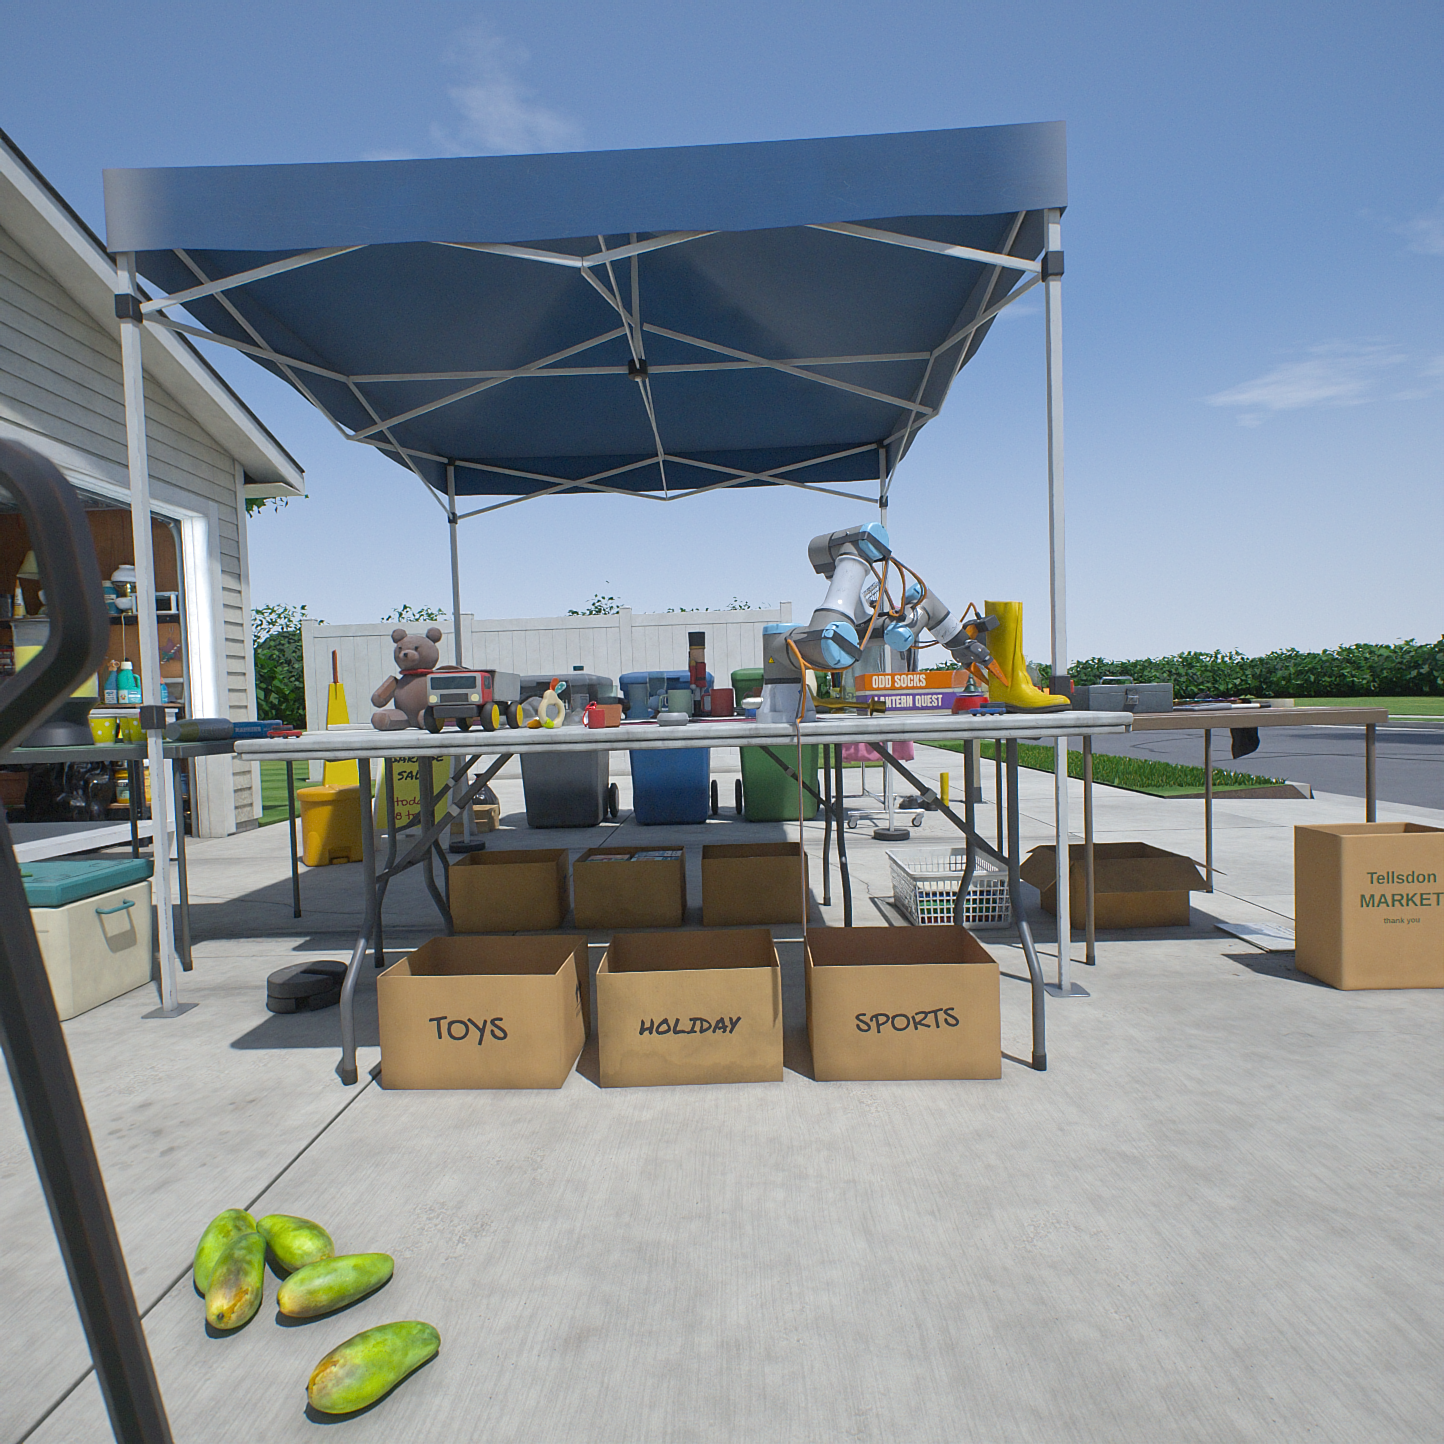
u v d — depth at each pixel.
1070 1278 1.080
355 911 3.238
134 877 2.372
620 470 4.471
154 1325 1.049
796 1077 1.683
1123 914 2.665
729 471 4.457
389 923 3.034
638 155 2.042
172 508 5.095
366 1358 0.916
